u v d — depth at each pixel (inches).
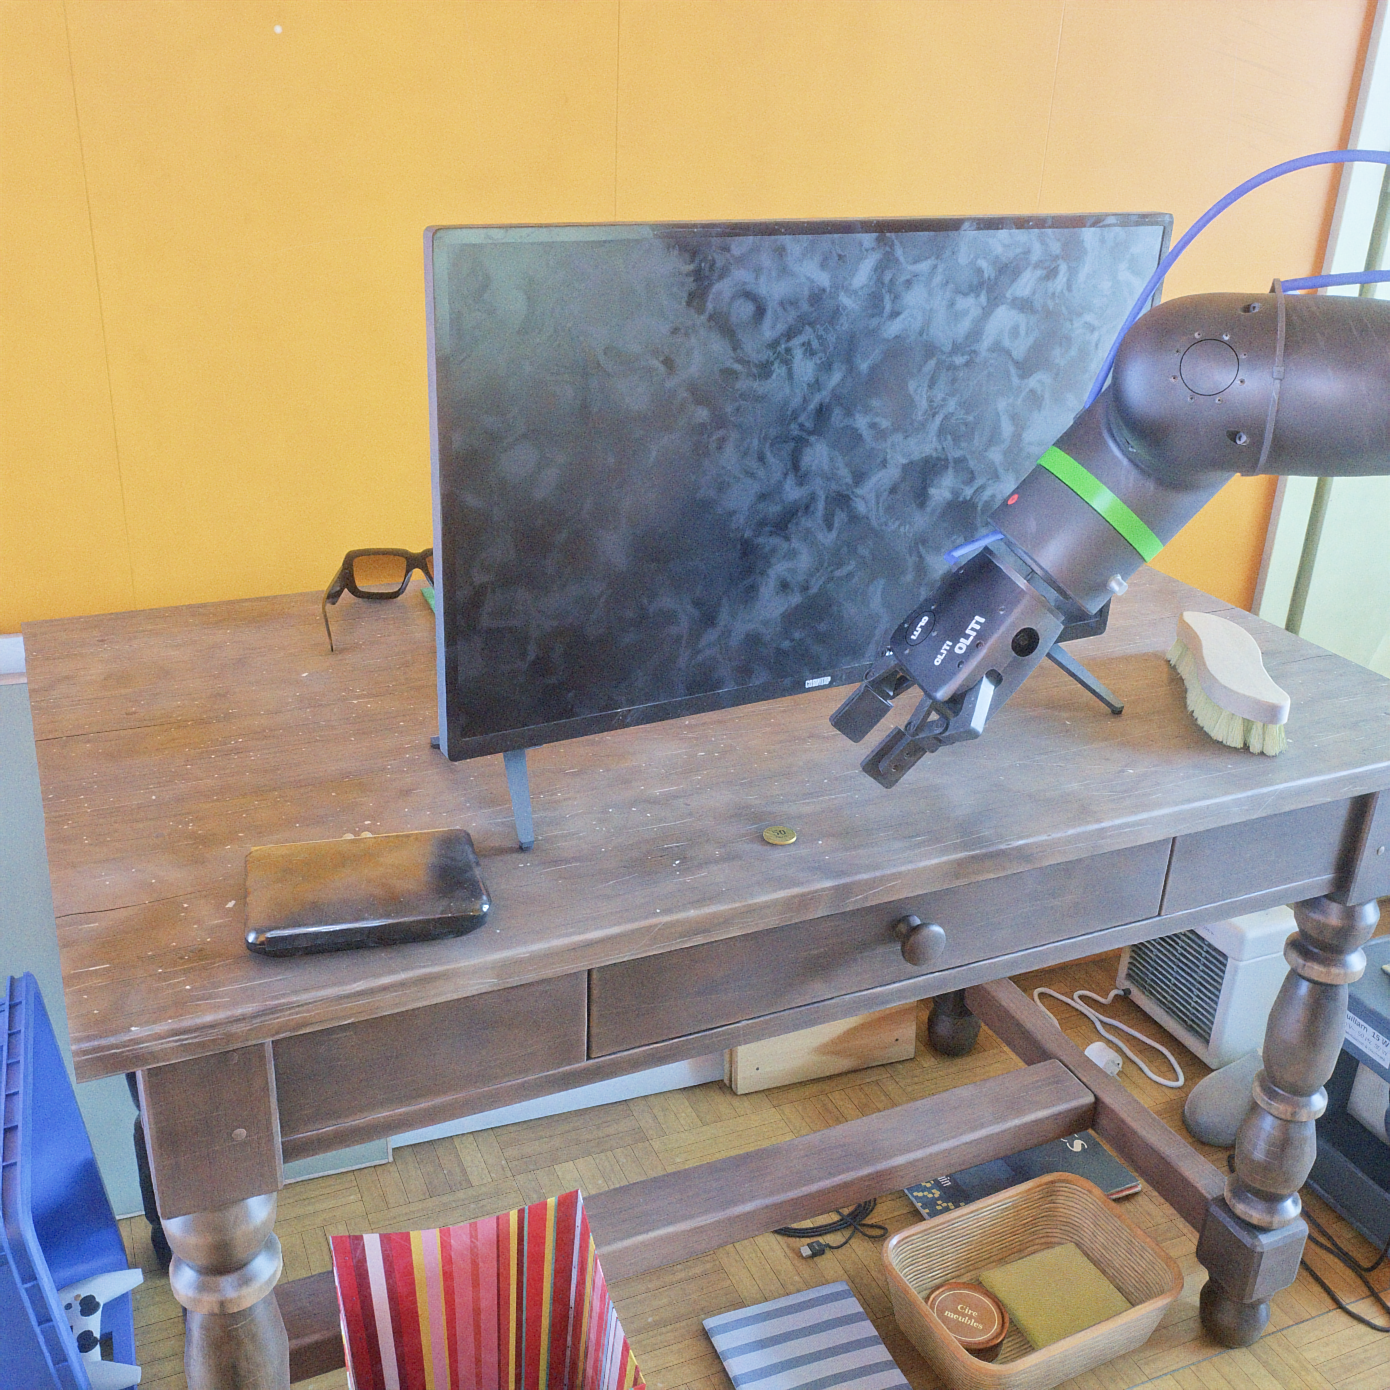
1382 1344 64.53
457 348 37.50
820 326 42.60
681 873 40.60
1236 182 72.76
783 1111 76.96
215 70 55.30
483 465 39.06
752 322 41.44
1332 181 74.71
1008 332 46.09
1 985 63.05
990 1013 77.14
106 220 56.02
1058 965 90.04
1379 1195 68.91
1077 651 57.00
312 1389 60.11
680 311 40.20
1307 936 55.83
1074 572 38.60
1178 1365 63.03
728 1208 62.13
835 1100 77.94
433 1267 53.80
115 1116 66.50
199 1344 40.24
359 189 58.73
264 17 55.17
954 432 46.54
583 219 62.30
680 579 43.54
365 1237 52.46
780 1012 44.22
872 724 43.03
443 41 57.65
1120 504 38.04
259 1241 39.16
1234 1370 62.91
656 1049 42.61
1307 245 75.74
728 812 43.92
